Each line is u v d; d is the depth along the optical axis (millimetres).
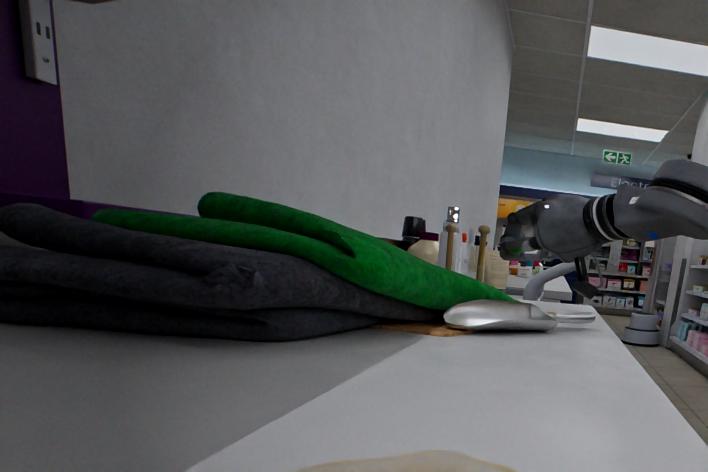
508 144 7763
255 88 940
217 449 126
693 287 4698
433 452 137
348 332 309
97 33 623
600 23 3642
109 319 242
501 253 608
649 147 7091
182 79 765
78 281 224
